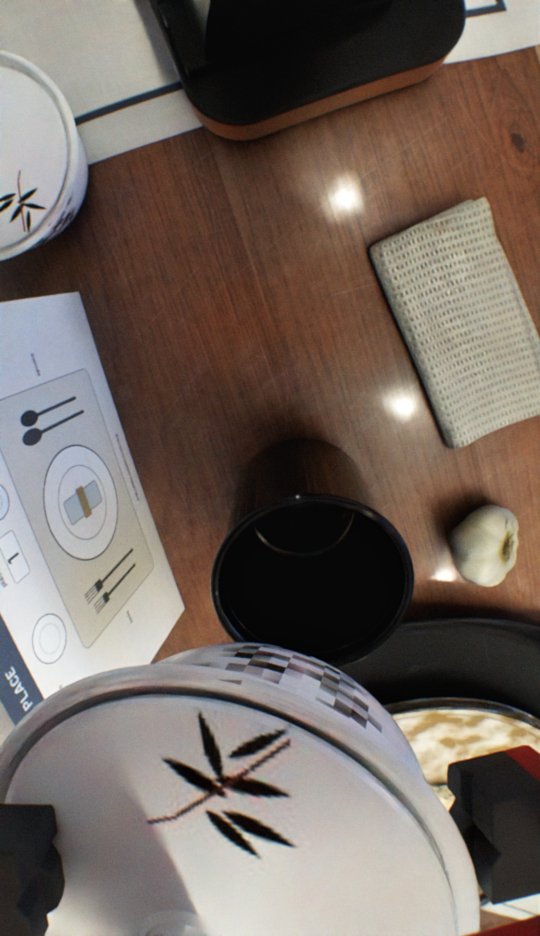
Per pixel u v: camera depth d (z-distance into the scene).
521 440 0.296
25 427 0.227
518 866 0.063
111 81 0.245
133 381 0.293
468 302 0.262
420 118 0.247
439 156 0.252
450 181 0.256
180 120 0.251
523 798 0.065
